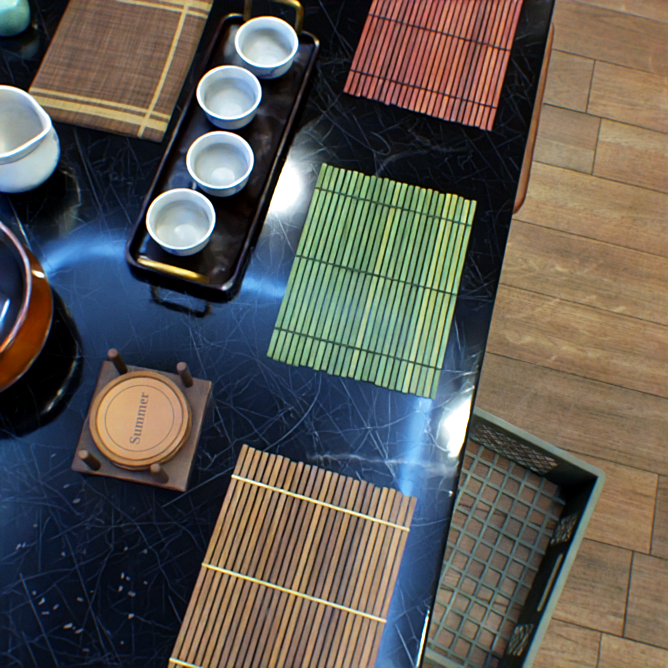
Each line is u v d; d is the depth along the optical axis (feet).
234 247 2.435
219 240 2.440
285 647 2.066
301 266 2.436
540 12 2.826
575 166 5.857
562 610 4.791
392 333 2.378
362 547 2.161
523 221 5.683
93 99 2.600
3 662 2.030
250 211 2.479
